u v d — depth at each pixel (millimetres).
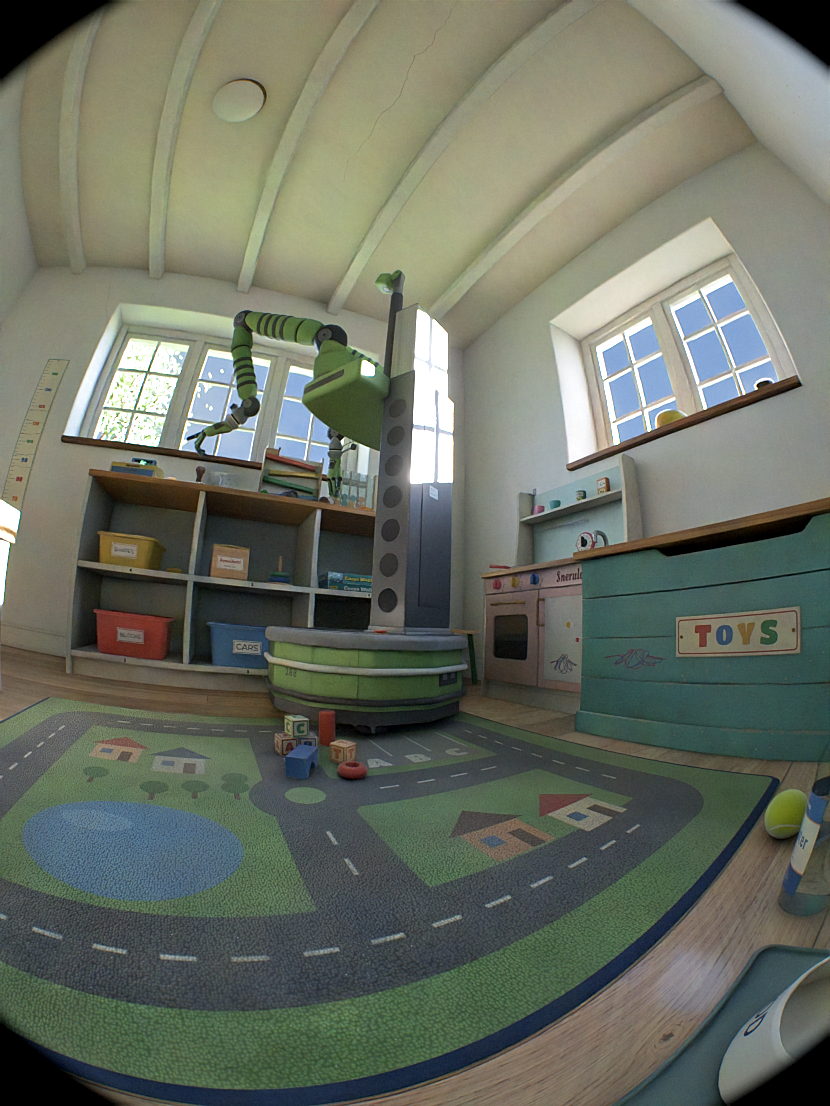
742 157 661
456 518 2418
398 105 883
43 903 116
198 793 464
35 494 1266
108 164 781
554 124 907
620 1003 117
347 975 174
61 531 1333
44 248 1077
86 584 1197
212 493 1400
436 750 828
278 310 2028
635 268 1391
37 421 1275
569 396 1836
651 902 233
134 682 1148
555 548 1720
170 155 878
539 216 1405
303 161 1148
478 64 649
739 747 563
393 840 418
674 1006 92
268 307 1998
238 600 1716
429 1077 73
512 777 649
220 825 388
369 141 1074
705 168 861
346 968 183
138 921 165
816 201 459
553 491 1765
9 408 1176
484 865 357
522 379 2072
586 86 660
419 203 1451
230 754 664
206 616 1630
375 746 840
